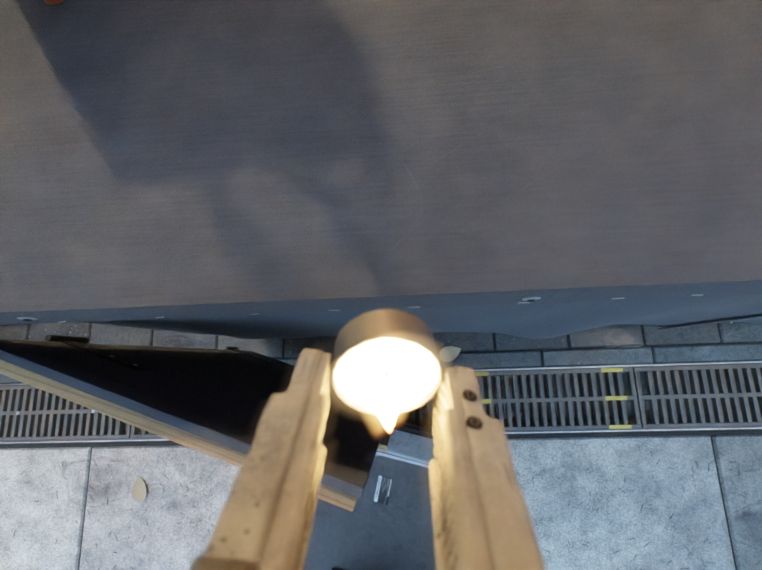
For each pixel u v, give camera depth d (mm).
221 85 339
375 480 870
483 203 300
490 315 659
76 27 363
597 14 326
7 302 313
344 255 300
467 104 318
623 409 1092
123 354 552
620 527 1036
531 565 78
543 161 304
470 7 336
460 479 95
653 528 1030
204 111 335
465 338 1162
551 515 1053
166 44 352
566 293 308
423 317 675
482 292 290
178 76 344
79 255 317
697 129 300
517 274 288
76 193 328
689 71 310
